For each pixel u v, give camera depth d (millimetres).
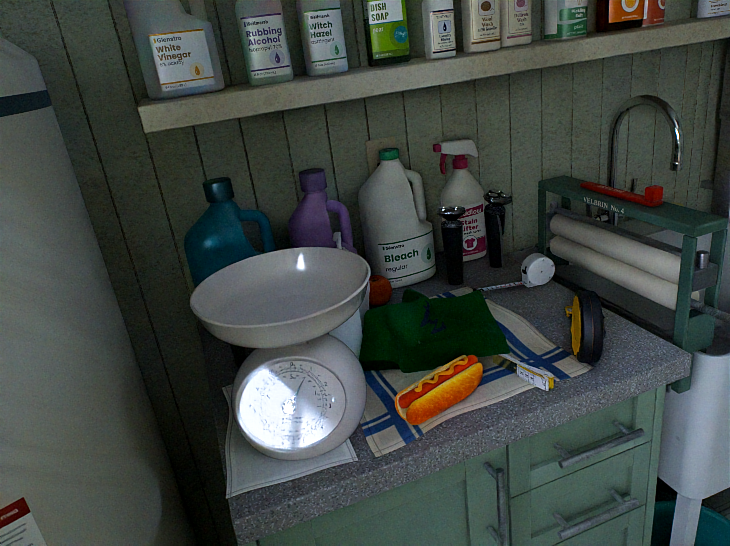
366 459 713
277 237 1199
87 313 721
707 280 877
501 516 800
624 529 1006
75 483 704
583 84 1342
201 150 1088
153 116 821
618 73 1367
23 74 647
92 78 985
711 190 1608
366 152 1204
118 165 1045
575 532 872
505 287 1106
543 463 867
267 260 841
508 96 1283
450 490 818
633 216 941
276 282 839
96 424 728
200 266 1030
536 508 901
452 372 786
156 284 1142
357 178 1219
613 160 1367
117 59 989
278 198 1172
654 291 952
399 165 1127
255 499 672
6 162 608
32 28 932
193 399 1254
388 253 1147
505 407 774
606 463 913
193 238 1020
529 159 1358
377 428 765
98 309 748
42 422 660
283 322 628
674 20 1333
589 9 1282
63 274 682
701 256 863
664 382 834
